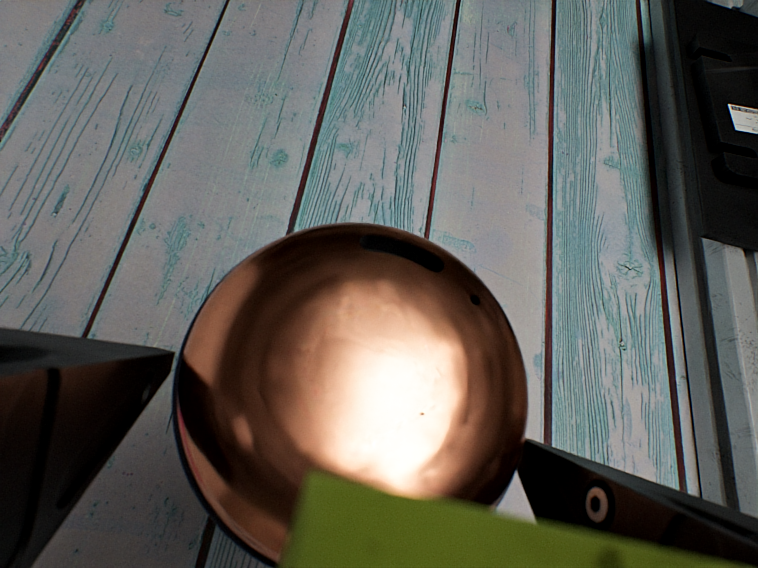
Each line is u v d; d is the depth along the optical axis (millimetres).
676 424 295
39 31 305
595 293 318
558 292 313
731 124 324
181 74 315
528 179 343
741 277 296
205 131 303
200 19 336
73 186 272
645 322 318
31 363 52
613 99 394
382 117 337
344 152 319
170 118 301
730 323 285
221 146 301
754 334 282
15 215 259
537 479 103
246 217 287
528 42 399
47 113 285
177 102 307
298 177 305
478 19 396
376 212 307
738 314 285
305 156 312
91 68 303
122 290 256
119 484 223
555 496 96
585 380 293
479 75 372
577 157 361
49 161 274
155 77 310
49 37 305
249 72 327
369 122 333
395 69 357
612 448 280
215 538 223
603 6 438
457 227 315
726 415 274
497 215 326
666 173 374
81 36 310
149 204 277
